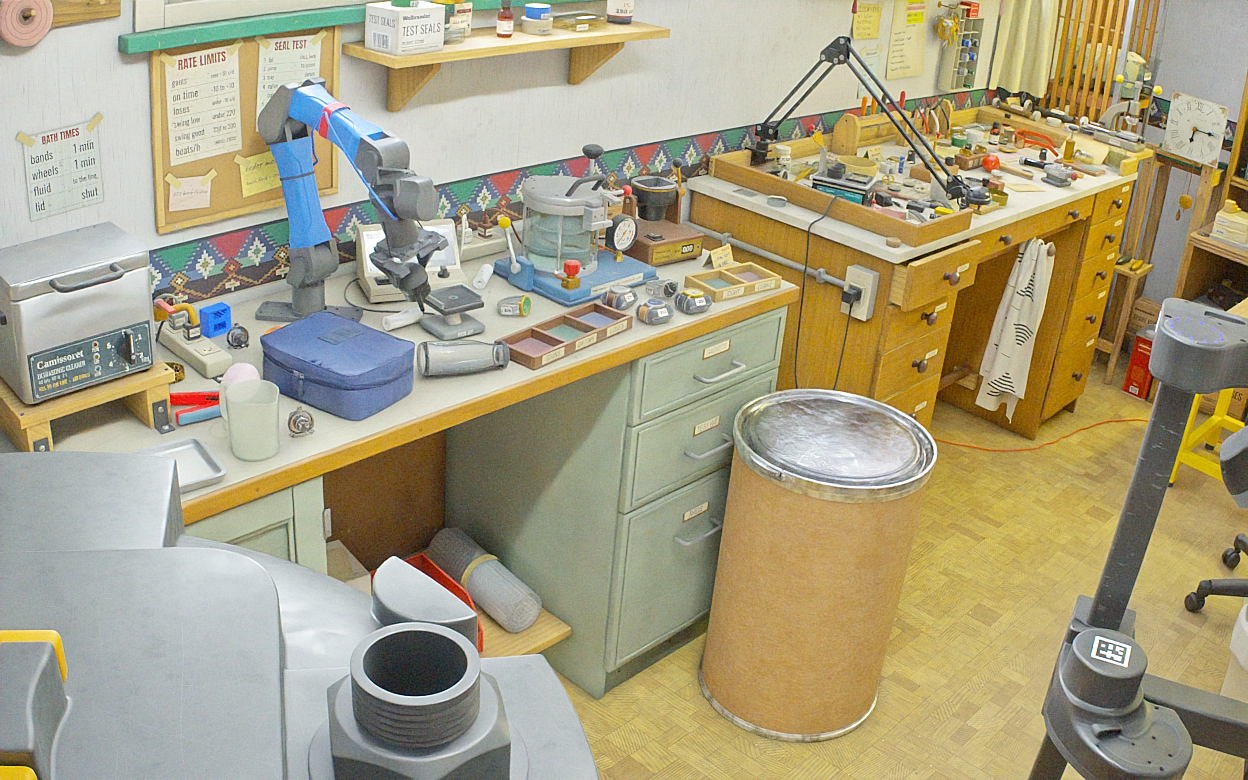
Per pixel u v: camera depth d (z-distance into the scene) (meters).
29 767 0.685
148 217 2.062
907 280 2.781
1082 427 4.115
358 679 0.766
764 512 2.405
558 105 2.708
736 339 2.499
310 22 2.105
